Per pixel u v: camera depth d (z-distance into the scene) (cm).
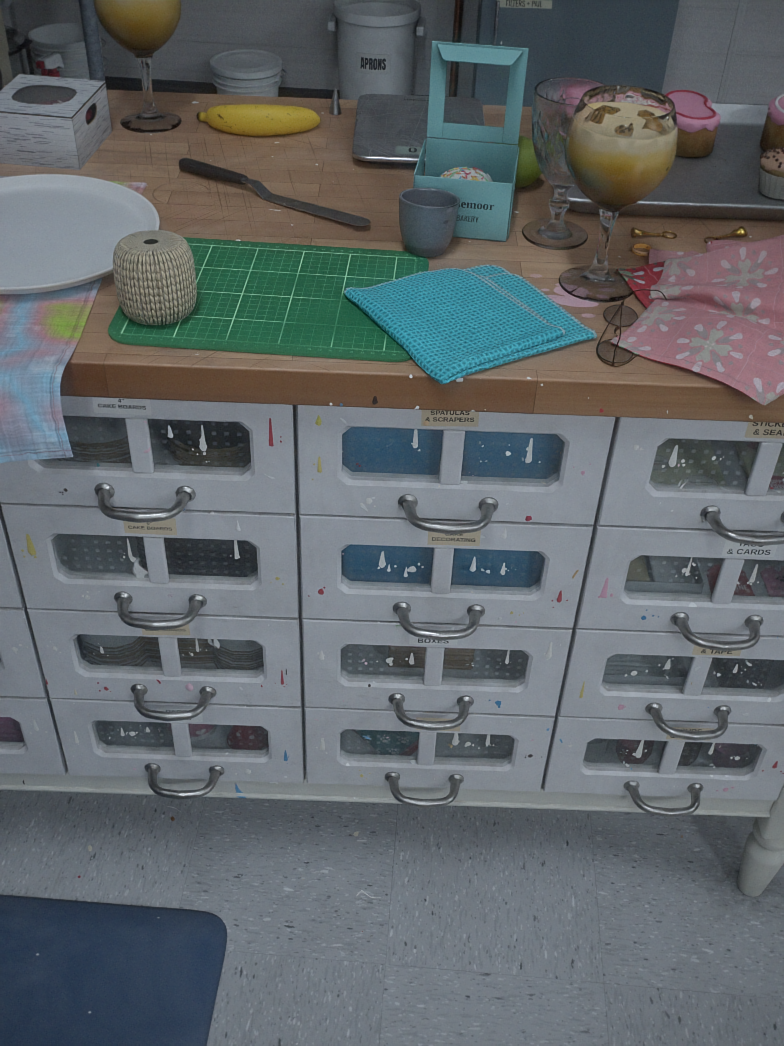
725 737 138.4
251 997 150.5
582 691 133.2
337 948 156.2
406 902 162.0
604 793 146.4
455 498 114.2
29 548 119.8
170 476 113.2
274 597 124.0
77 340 103.7
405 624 122.1
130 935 154.8
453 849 169.0
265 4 372.5
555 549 118.5
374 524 116.7
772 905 163.6
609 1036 148.0
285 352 103.0
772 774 143.0
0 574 122.5
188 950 153.4
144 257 100.7
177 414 108.0
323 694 134.6
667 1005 151.5
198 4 374.1
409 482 113.4
